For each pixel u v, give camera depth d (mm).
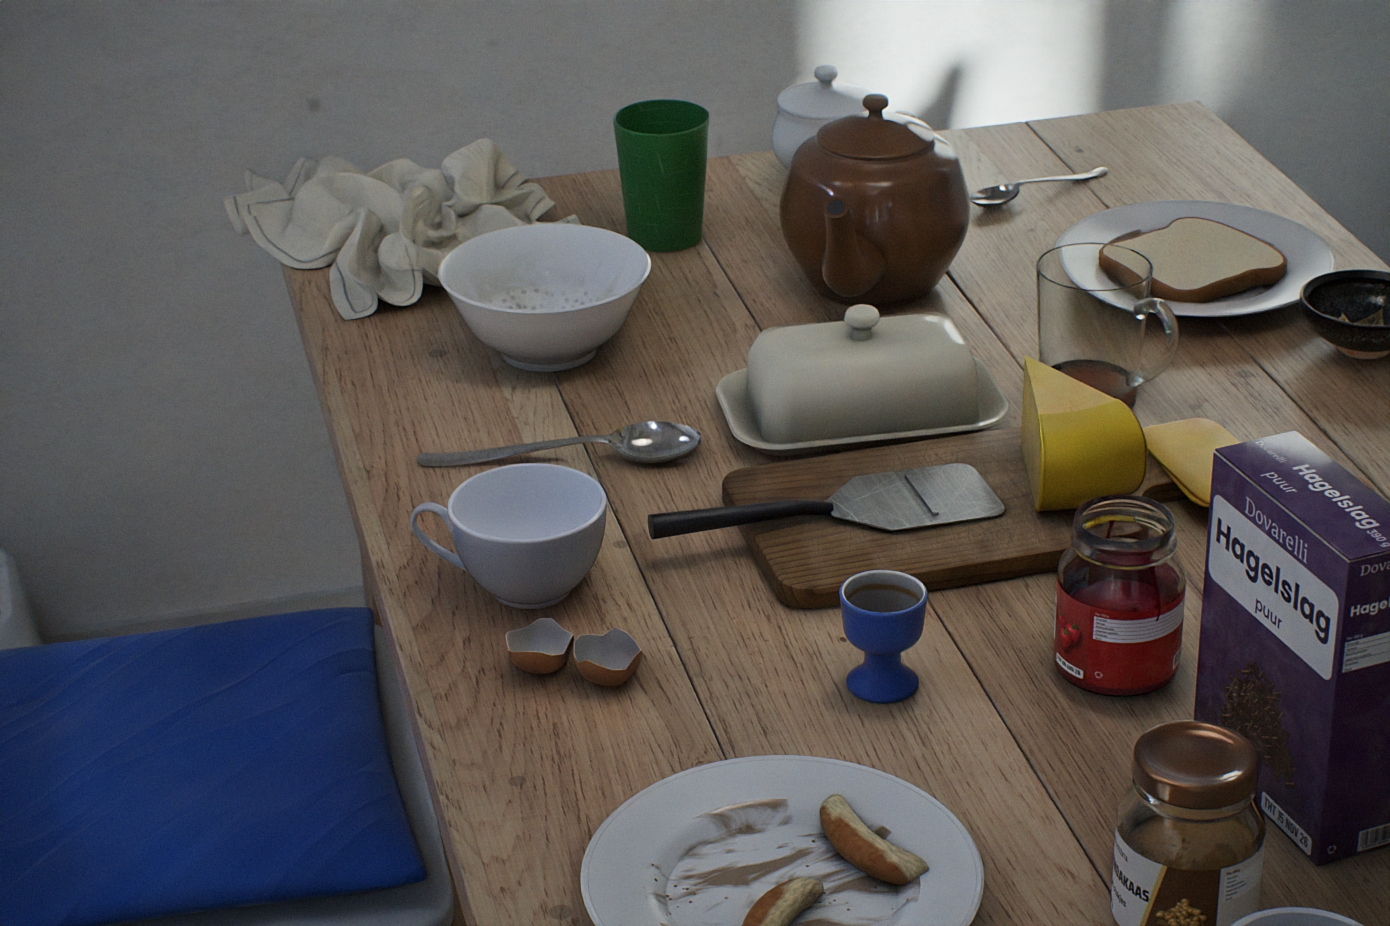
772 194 2223
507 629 1654
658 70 2824
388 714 2098
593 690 1594
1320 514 1382
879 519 1718
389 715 2097
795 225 2008
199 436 2892
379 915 1883
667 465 1829
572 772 1522
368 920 1878
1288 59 2994
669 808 1462
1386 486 1781
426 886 1910
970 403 1846
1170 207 2134
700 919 1397
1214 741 1355
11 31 2647
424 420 1894
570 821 1483
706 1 2802
